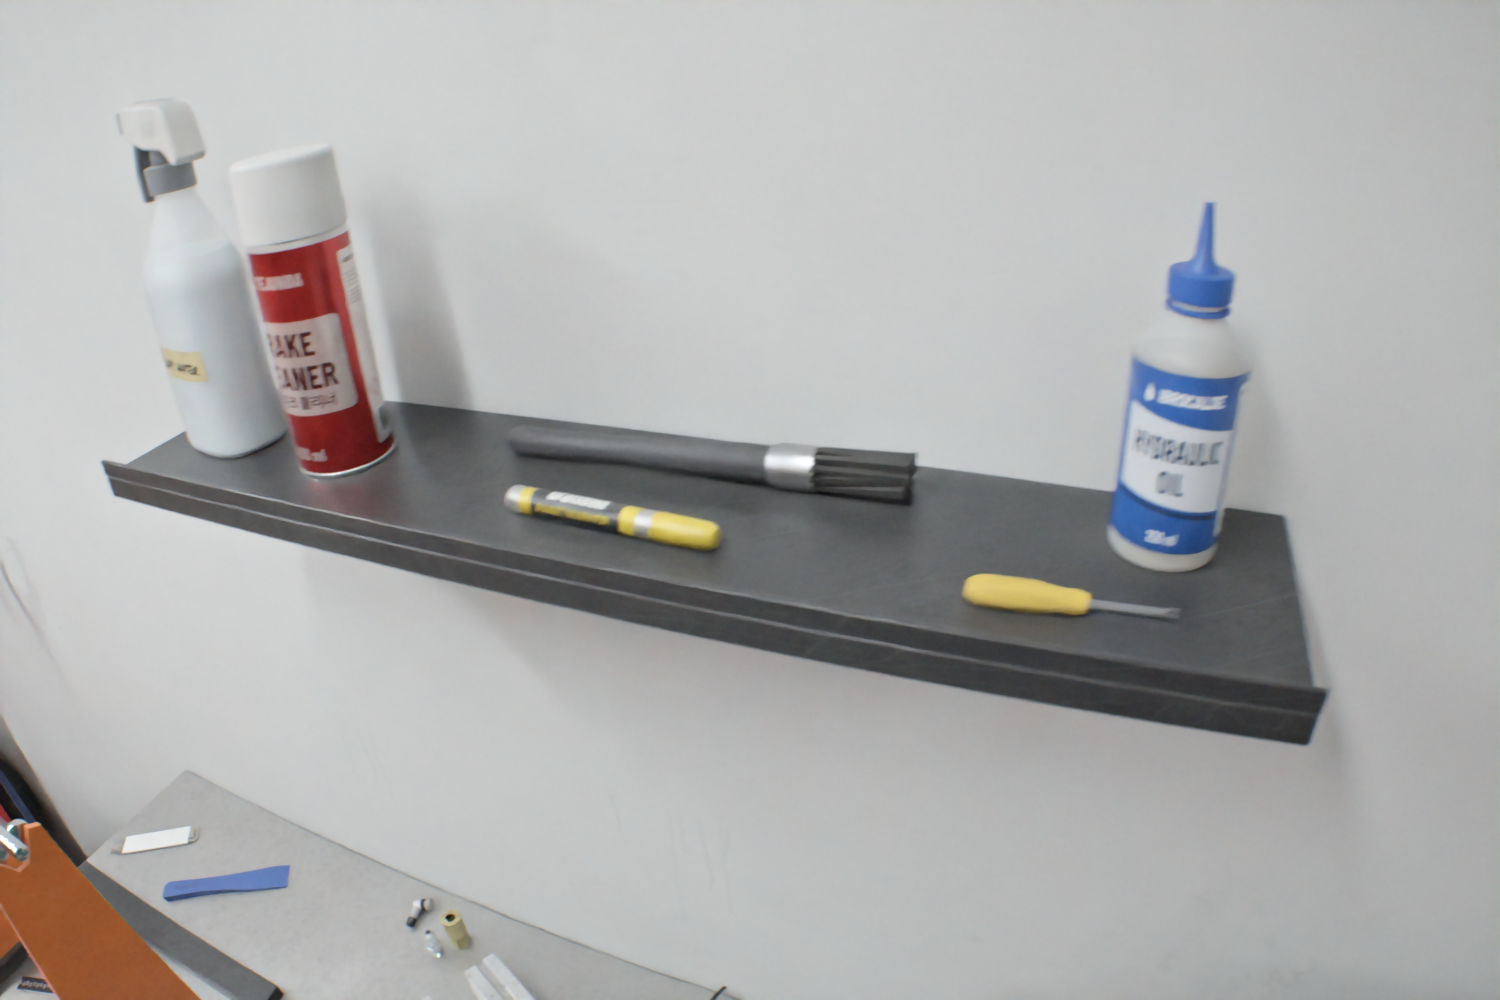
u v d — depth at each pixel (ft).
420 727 2.870
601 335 1.904
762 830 2.468
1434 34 1.103
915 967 2.537
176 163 1.662
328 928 3.185
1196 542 1.368
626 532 1.563
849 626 1.305
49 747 4.961
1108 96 1.345
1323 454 1.470
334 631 2.806
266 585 2.849
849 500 1.659
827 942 2.623
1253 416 1.491
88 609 3.610
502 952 3.123
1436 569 1.473
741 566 1.489
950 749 2.087
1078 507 1.598
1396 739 1.652
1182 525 1.352
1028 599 1.322
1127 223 1.428
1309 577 1.580
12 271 2.689
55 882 2.087
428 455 1.913
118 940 2.288
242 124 1.994
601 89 1.645
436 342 2.079
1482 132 1.137
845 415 1.787
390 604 2.615
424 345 2.097
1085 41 1.317
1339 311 1.355
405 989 2.965
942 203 1.527
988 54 1.382
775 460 1.664
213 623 3.131
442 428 2.034
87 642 3.795
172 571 3.088
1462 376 1.313
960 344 1.635
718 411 1.888
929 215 1.546
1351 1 1.134
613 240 1.789
